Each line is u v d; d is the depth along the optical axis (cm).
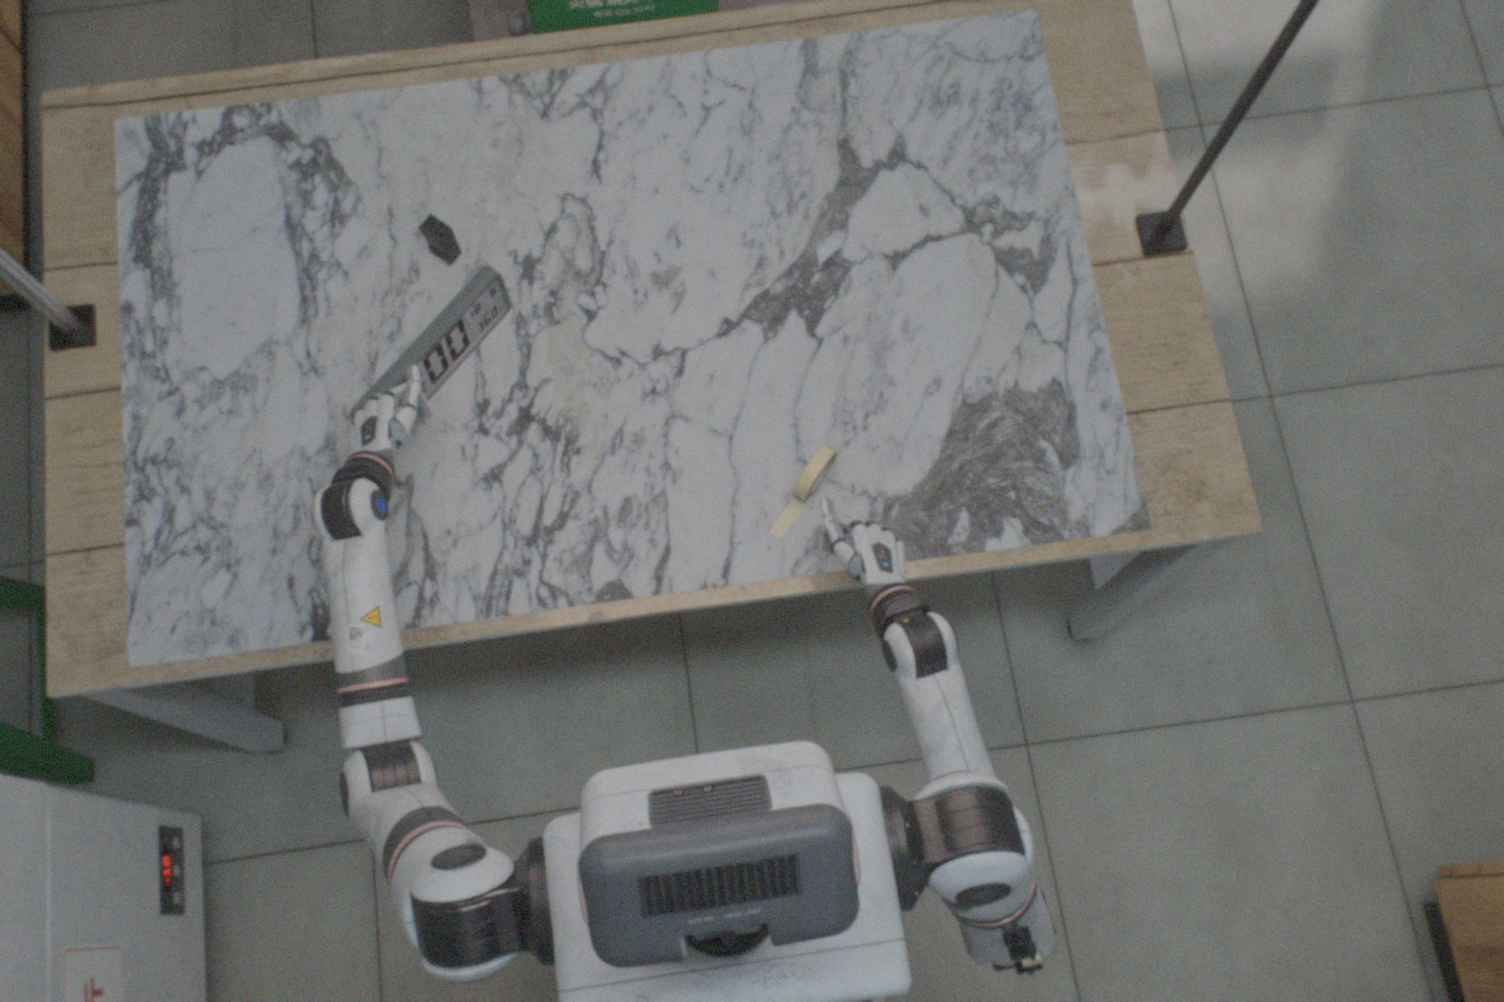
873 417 187.9
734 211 196.4
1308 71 292.7
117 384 190.0
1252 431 271.3
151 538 184.0
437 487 185.6
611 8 224.2
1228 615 261.5
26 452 272.0
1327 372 274.5
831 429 187.4
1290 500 267.5
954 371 189.6
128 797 253.9
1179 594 262.7
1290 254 281.5
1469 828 250.7
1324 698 257.2
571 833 116.6
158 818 227.5
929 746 153.6
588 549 183.1
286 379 189.9
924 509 184.3
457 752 255.6
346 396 189.2
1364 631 260.5
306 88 202.2
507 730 256.6
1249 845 250.2
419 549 183.3
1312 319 277.6
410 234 195.8
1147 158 198.2
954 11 205.0
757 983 113.1
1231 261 281.2
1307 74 292.5
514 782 254.0
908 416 187.9
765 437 187.2
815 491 185.1
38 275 282.2
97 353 191.2
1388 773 253.5
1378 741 255.0
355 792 148.0
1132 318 191.6
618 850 93.2
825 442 186.9
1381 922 246.5
